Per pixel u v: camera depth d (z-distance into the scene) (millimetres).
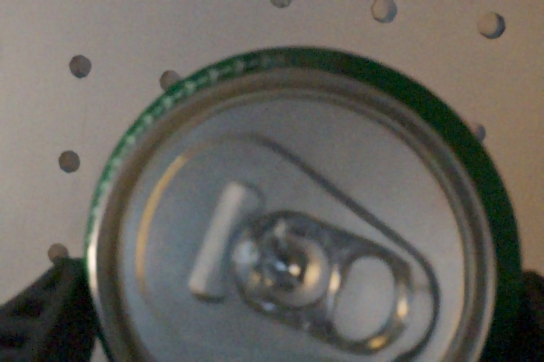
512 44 502
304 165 155
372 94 149
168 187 160
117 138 565
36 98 576
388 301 152
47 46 570
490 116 510
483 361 150
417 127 149
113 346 155
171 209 159
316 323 153
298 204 155
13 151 584
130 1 553
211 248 158
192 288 158
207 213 158
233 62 164
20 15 572
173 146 160
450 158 146
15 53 576
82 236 579
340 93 155
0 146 586
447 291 149
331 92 156
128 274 160
